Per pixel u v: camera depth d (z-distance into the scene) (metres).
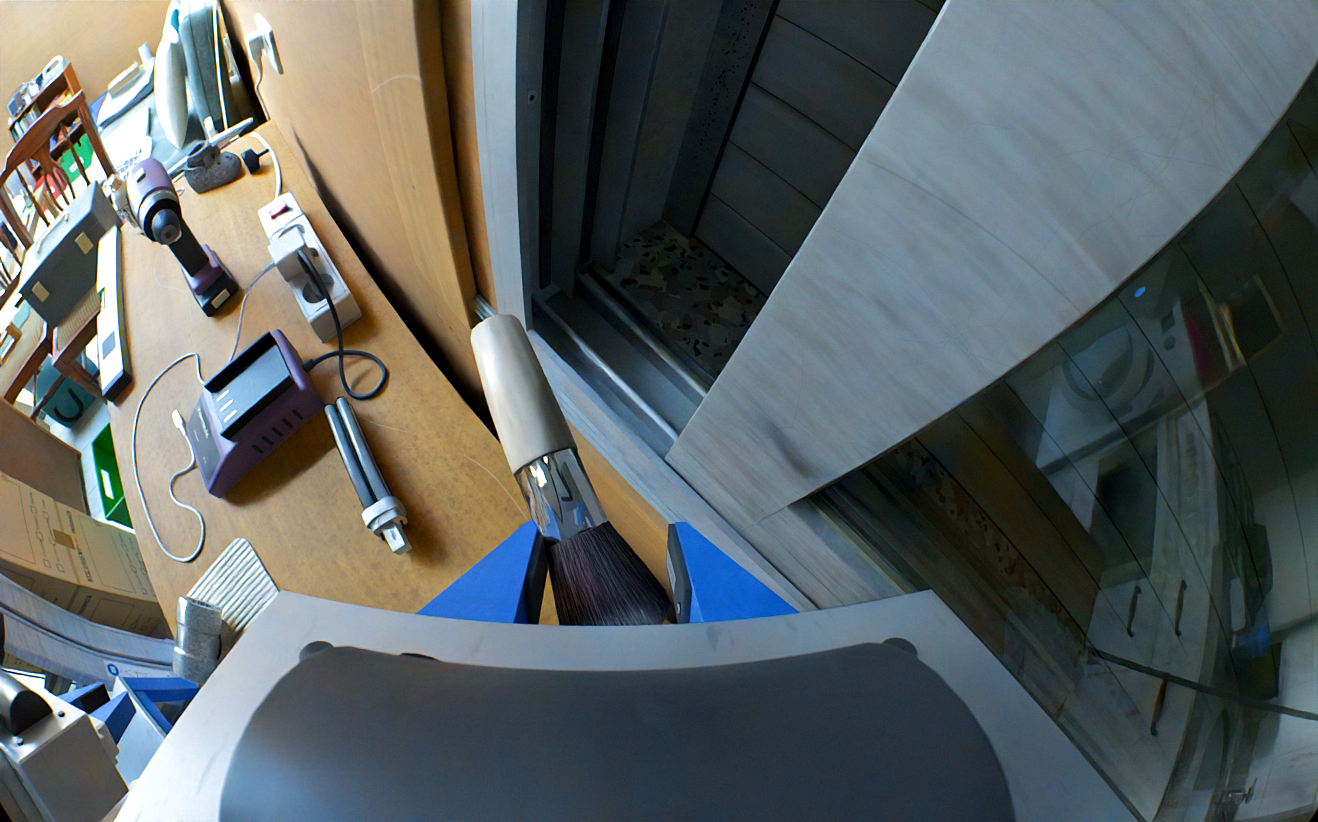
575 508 0.122
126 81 0.919
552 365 0.258
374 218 0.425
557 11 0.132
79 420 0.770
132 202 0.230
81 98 0.363
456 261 0.254
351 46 0.212
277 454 0.355
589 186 0.233
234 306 0.408
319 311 0.389
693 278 0.328
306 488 0.351
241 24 0.660
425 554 0.355
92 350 0.887
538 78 0.155
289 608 0.054
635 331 0.275
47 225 0.443
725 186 0.297
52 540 0.346
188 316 0.384
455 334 0.427
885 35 0.164
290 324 0.418
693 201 0.316
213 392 0.315
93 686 0.094
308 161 0.646
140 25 1.099
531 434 0.126
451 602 0.090
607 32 0.158
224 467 0.301
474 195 0.209
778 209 0.279
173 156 0.889
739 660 0.058
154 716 0.276
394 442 0.393
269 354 0.348
